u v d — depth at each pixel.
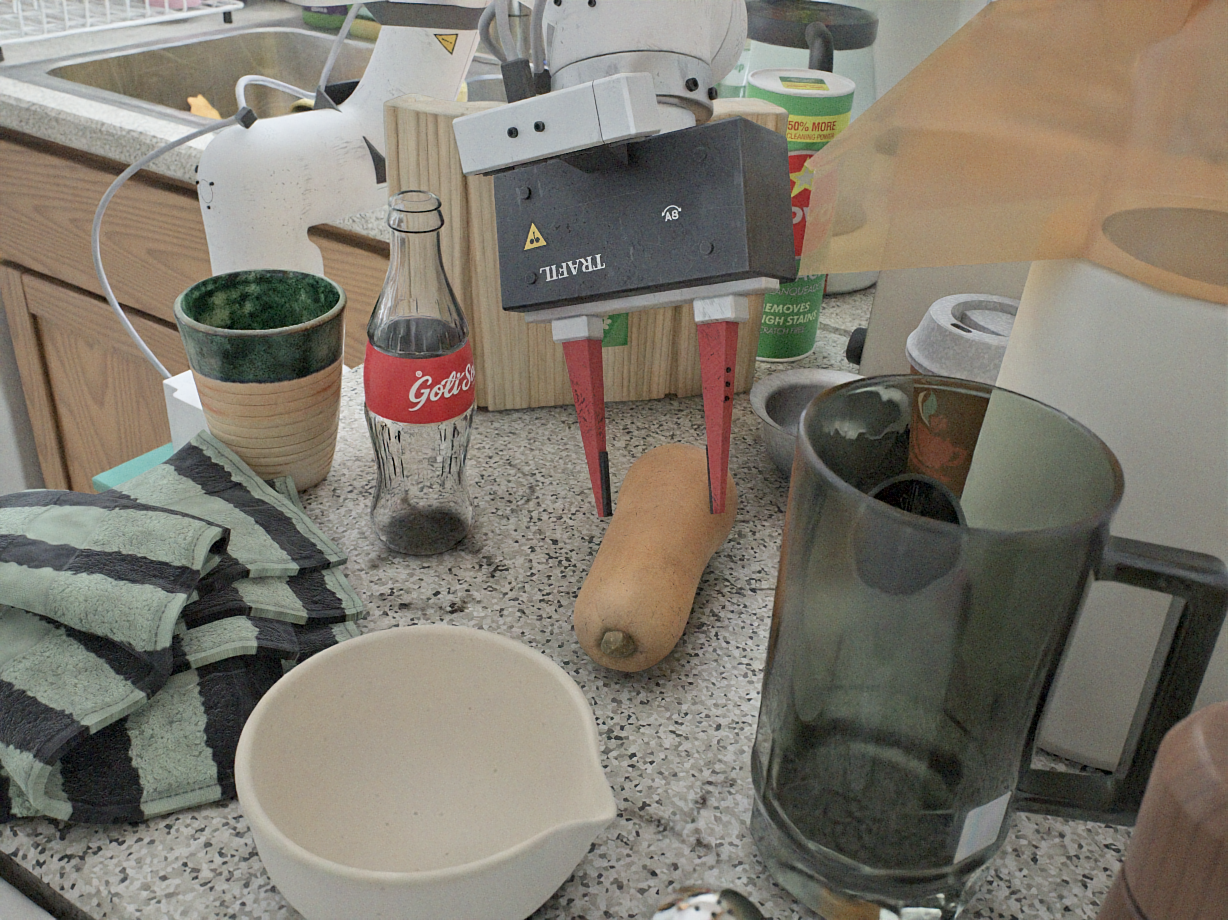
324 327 0.568
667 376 0.729
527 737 0.429
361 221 1.044
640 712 0.487
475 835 0.413
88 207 1.297
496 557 0.576
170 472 0.576
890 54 0.954
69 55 1.408
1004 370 0.465
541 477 0.643
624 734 0.476
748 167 0.502
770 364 0.783
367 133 0.859
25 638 0.444
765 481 0.652
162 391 1.367
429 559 0.572
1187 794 0.246
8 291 1.453
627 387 0.719
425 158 0.628
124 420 1.436
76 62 1.398
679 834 0.432
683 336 0.711
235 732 0.443
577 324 0.568
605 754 0.465
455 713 0.439
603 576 0.496
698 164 0.511
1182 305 0.382
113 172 1.254
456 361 0.527
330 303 0.608
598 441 0.572
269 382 0.566
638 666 0.493
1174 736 0.259
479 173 0.515
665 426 0.701
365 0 0.716
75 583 0.445
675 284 0.521
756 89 0.711
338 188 0.845
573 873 0.415
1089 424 0.416
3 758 0.413
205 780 0.433
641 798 0.446
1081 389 0.416
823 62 0.792
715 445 0.535
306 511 0.602
